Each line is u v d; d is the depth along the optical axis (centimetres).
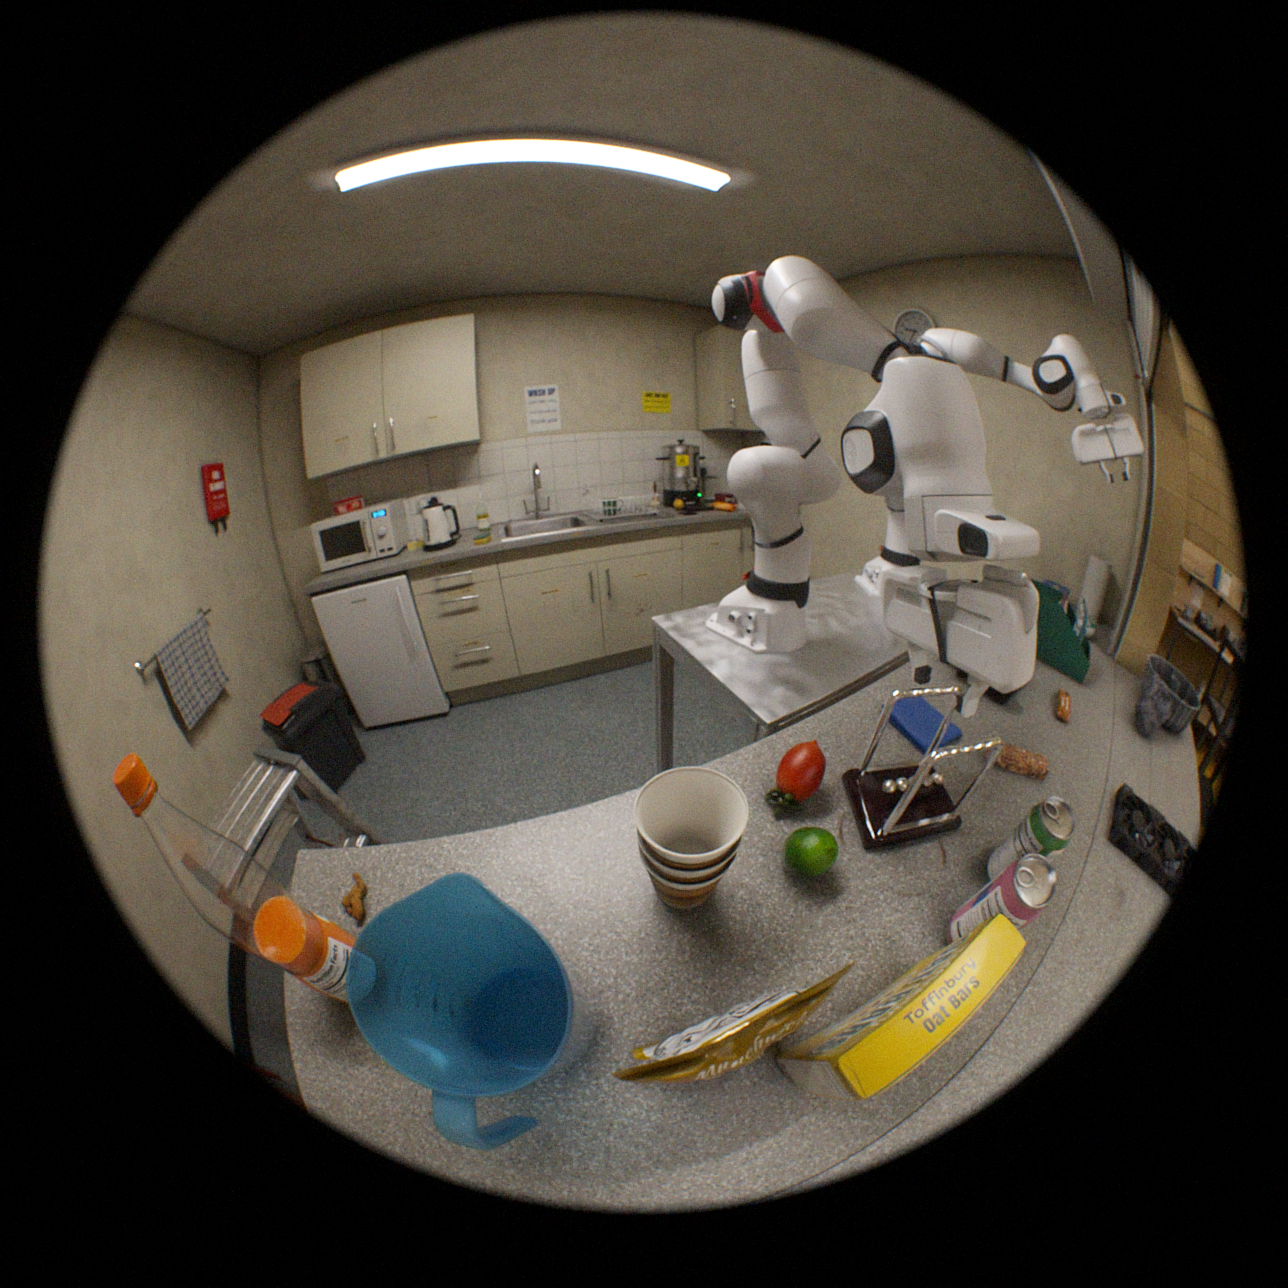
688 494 222.3
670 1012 17.3
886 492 31.2
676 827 28.6
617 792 142.0
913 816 29.7
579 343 188.9
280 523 152.7
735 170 58.1
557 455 213.1
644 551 198.1
